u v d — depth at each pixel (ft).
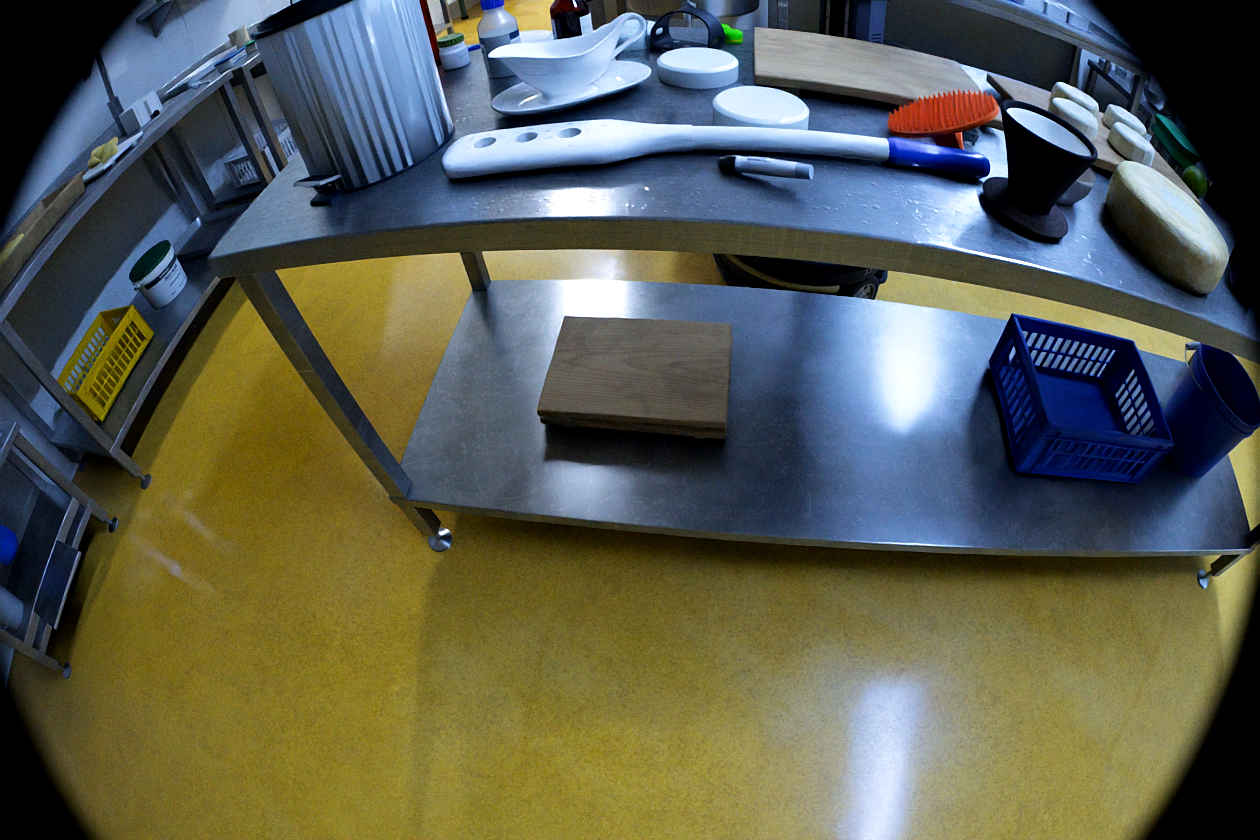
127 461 4.736
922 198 1.646
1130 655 3.123
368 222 1.845
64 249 4.697
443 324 5.721
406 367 5.453
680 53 2.257
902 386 3.803
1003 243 1.507
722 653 3.746
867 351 3.999
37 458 3.624
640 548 4.225
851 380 3.870
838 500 3.398
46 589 3.531
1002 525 3.152
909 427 3.618
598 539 4.296
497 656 3.878
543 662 3.831
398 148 1.937
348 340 5.793
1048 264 1.448
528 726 3.592
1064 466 3.172
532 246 1.805
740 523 3.391
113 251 5.645
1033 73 6.359
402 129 1.891
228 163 6.813
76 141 4.285
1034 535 3.077
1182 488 3.008
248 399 5.535
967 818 2.825
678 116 2.037
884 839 2.879
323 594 4.231
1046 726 3.036
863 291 4.955
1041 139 1.224
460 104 2.363
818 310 4.257
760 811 3.131
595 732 3.538
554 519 3.564
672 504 3.504
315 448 5.042
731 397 3.885
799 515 3.376
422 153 2.029
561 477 3.681
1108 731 2.855
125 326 4.904
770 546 4.125
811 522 3.342
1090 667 3.177
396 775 3.430
